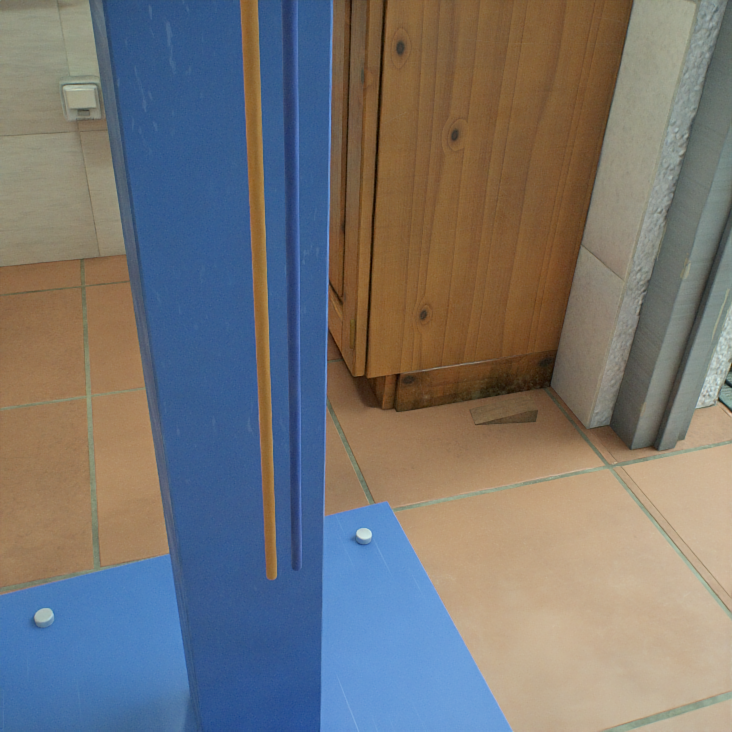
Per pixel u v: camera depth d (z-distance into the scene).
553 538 0.955
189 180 0.378
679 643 0.840
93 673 0.766
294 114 0.224
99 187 1.416
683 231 0.928
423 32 0.844
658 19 0.866
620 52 0.928
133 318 1.319
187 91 0.355
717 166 0.862
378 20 0.825
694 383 1.037
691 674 0.810
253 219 0.237
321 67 0.371
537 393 1.195
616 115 0.961
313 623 0.604
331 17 0.361
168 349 0.425
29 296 1.363
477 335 1.105
